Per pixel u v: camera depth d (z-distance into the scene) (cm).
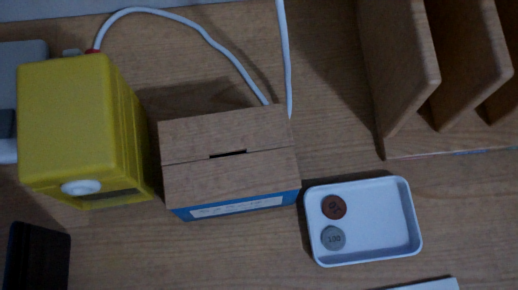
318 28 50.2
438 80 33.2
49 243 39.4
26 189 45.4
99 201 44.1
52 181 33.5
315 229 43.8
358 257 43.0
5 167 46.1
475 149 45.0
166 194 36.8
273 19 50.6
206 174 37.3
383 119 44.2
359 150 46.3
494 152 46.1
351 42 49.7
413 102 36.5
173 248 43.7
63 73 34.9
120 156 34.5
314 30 50.2
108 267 43.3
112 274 43.1
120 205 44.9
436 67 33.5
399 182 44.8
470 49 37.0
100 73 34.8
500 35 34.1
